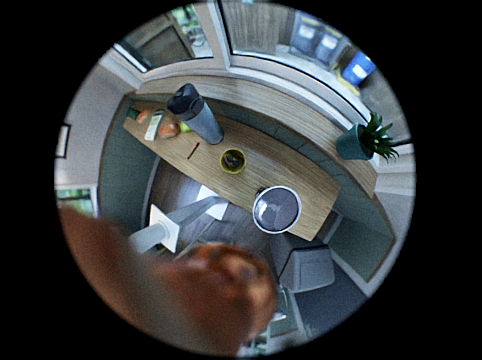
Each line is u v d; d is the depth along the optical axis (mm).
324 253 411
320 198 325
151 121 429
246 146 371
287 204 201
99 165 456
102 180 530
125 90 325
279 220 203
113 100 325
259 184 365
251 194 370
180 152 415
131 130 506
